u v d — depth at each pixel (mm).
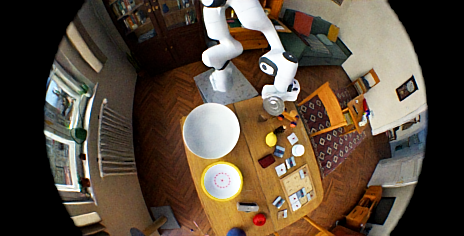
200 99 1542
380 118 1278
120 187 708
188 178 1210
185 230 956
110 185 574
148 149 1270
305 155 641
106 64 756
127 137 1084
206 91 888
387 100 984
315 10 1303
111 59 844
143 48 1063
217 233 475
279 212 513
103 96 757
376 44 779
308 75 1846
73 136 277
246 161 616
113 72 932
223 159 612
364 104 1166
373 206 548
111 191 548
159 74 1661
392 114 876
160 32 993
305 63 1759
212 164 555
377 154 1396
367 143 1484
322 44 1580
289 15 1347
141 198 963
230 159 615
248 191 562
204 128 653
